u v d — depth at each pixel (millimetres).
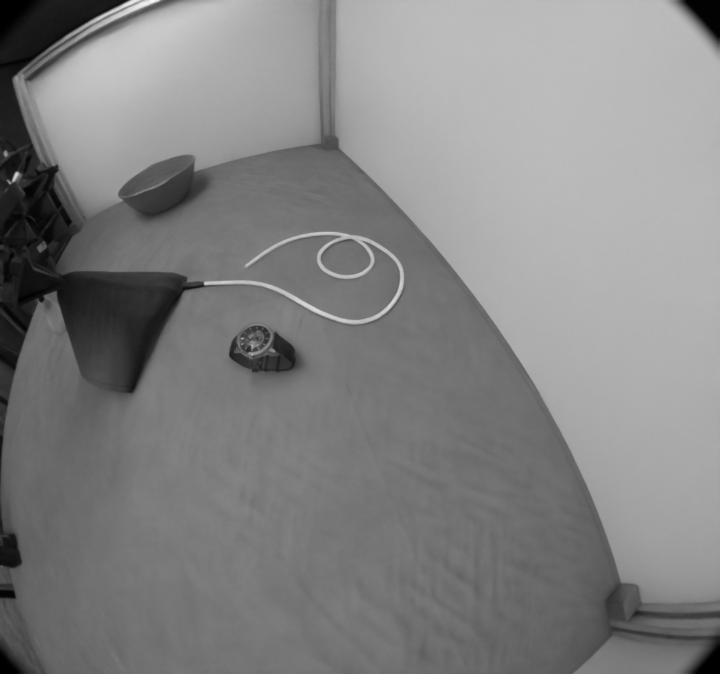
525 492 247
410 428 291
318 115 682
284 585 195
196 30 317
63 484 204
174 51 341
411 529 232
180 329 351
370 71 406
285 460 267
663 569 98
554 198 211
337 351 341
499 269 330
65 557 147
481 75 208
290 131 699
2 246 115
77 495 203
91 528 185
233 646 146
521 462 267
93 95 303
